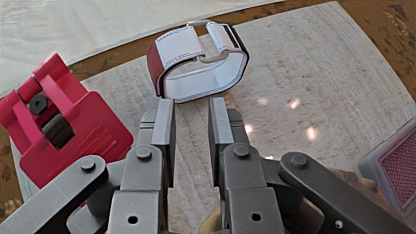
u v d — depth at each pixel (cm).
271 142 21.0
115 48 23.3
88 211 8.6
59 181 7.2
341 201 6.9
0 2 24.8
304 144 21.3
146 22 24.9
